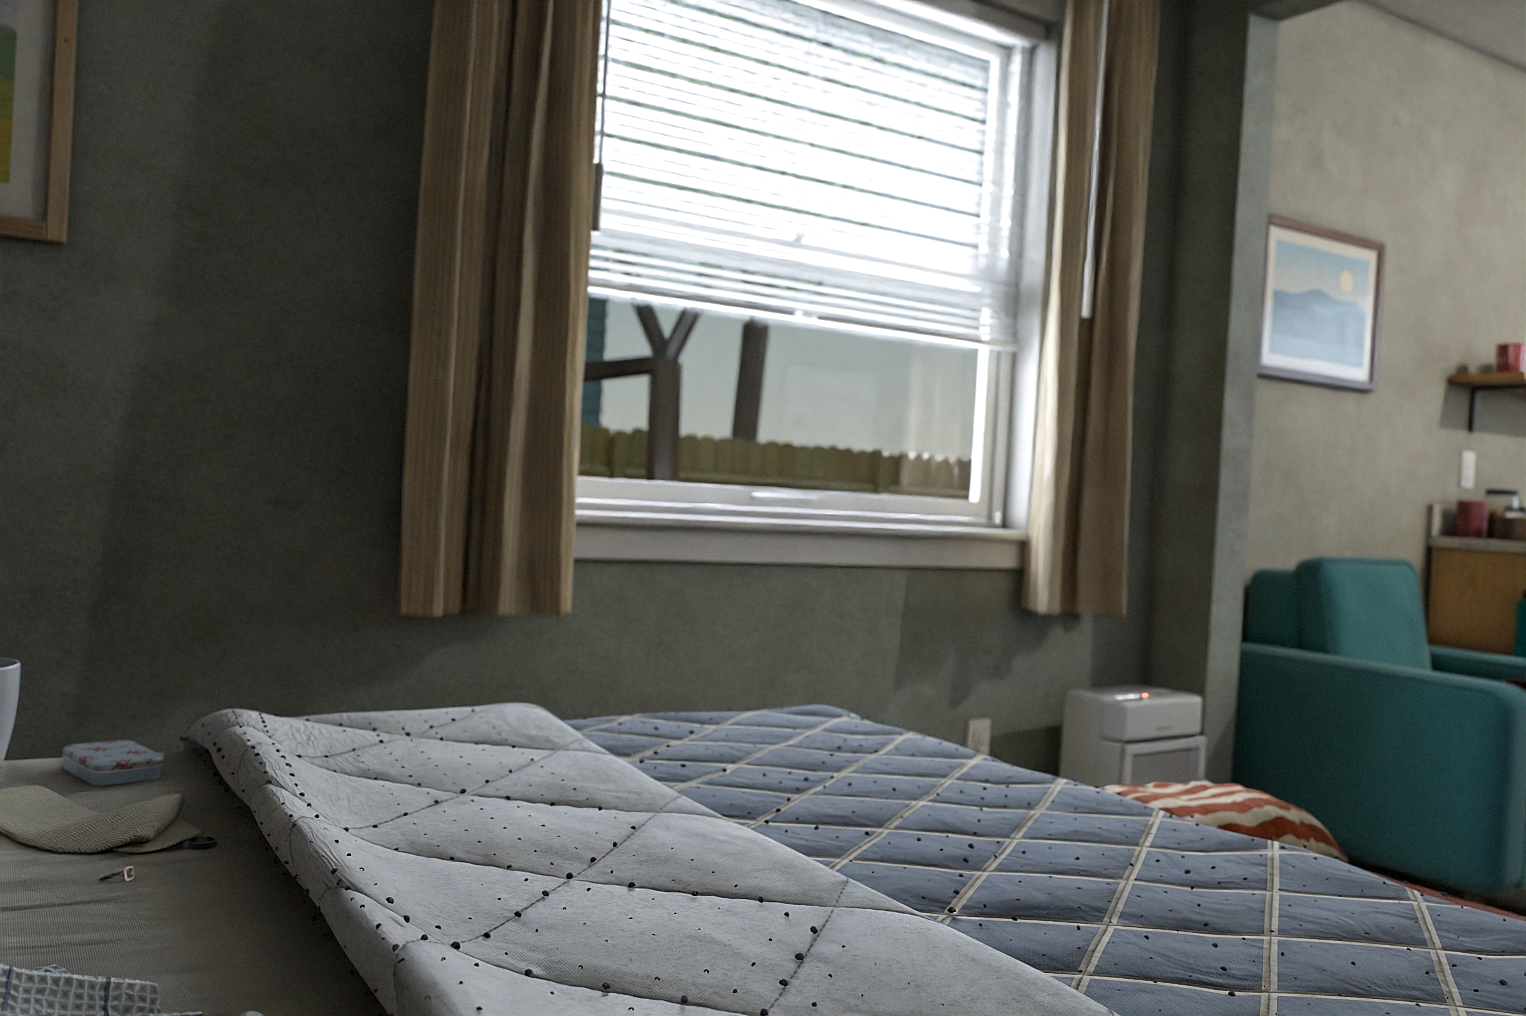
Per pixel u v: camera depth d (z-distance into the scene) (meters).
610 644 2.494
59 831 0.938
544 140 2.241
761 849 0.914
